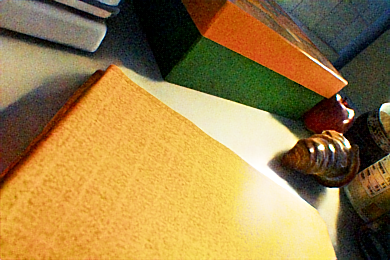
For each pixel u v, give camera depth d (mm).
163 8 285
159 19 288
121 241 126
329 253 231
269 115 386
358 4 674
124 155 162
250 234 186
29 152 123
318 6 626
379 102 774
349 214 349
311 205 298
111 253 119
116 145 162
